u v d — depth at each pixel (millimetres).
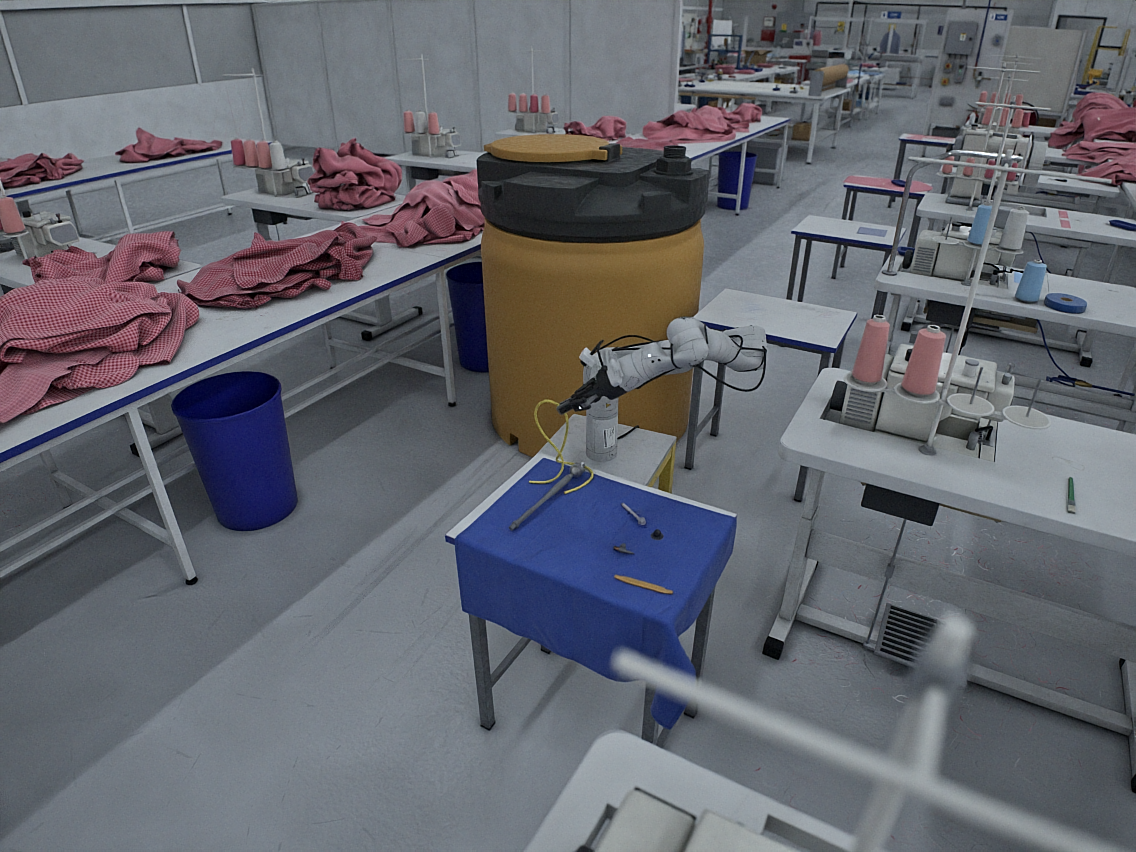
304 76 9544
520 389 3032
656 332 2856
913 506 1761
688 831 805
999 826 249
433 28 8241
